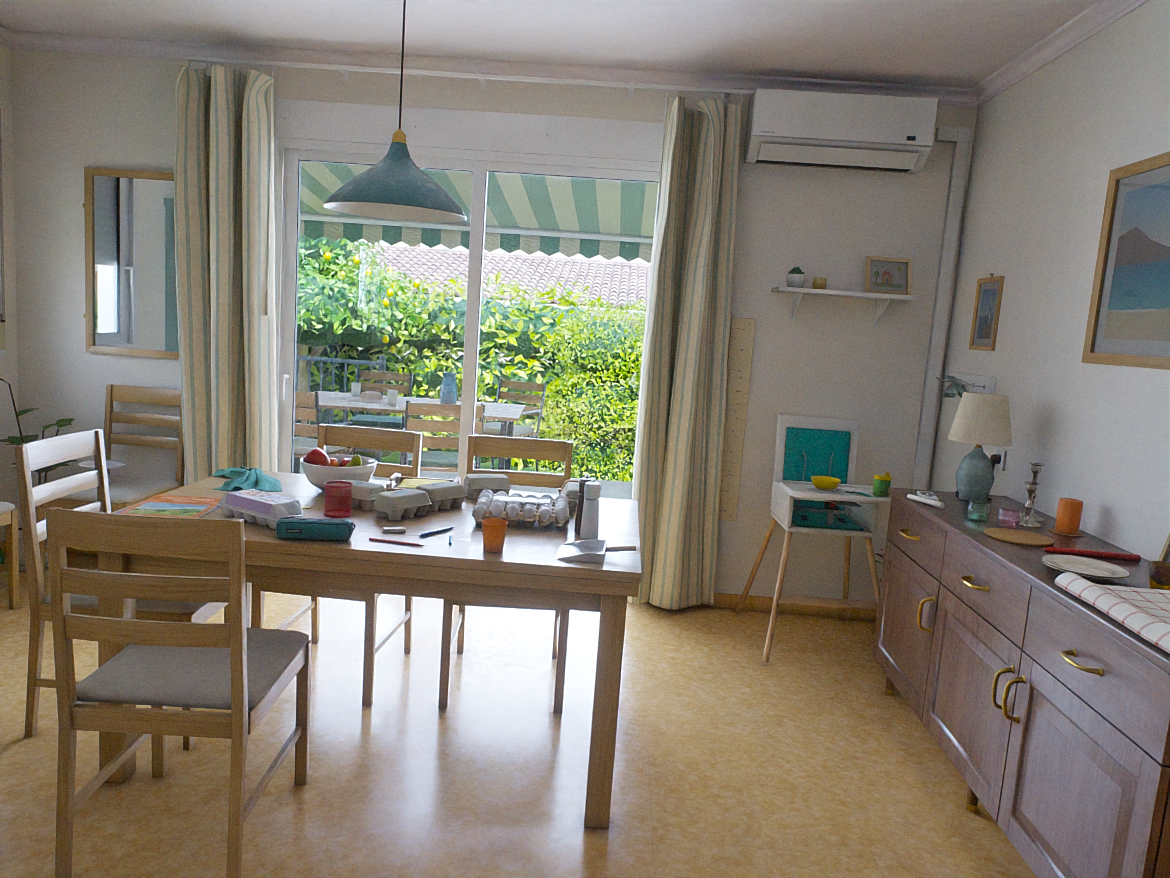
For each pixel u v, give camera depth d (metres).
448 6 3.341
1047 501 3.058
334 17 3.564
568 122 4.066
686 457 4.016
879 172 4.032
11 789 2.358
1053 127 3.227
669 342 4.054
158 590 1.872
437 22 3.535
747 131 3.987
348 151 4.134
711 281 4.003
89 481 2.870
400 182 2.424
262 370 4.125
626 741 2.878
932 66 3.644
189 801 2.361
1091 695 1.899
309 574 2.339
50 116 4.186
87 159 4.205
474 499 2.944
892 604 3.269
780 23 3.269
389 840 2.252
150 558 2.356
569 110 4.063
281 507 2.380
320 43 3.934
